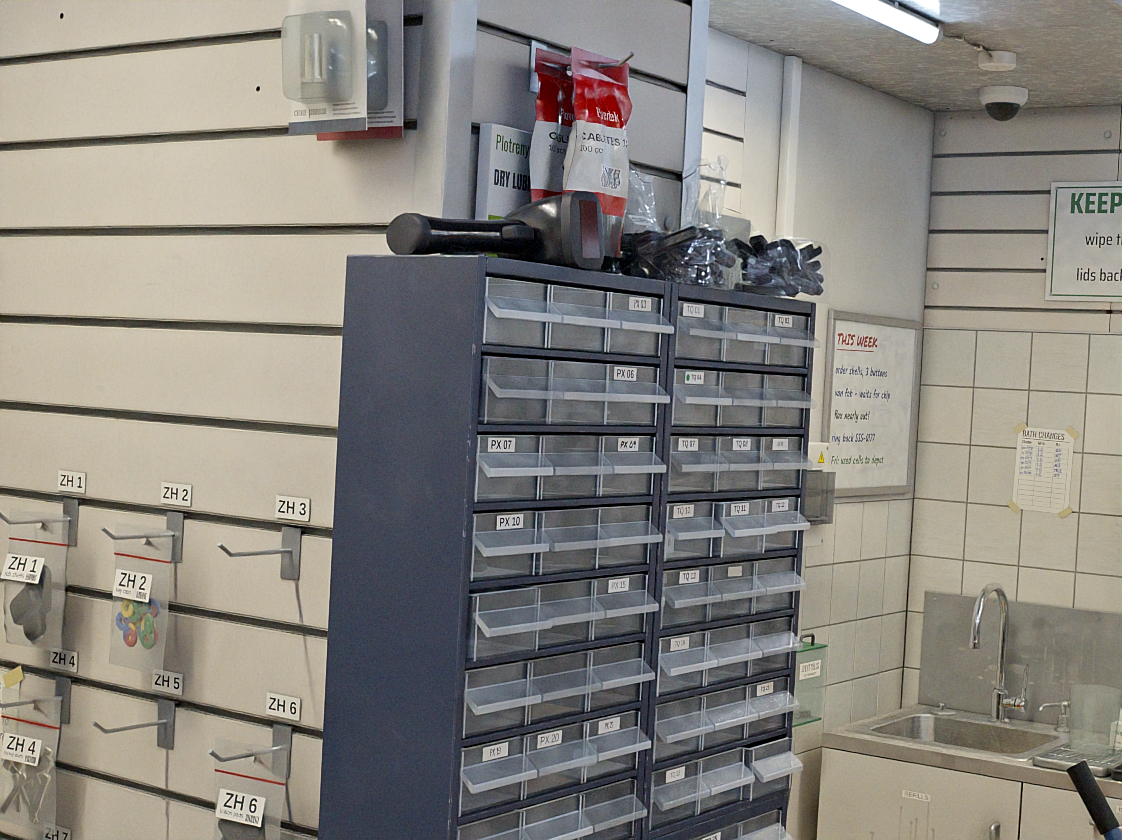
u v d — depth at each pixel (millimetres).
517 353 1539
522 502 1557
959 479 4631
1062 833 3889
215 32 1859
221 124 1852
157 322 1919
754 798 1933
